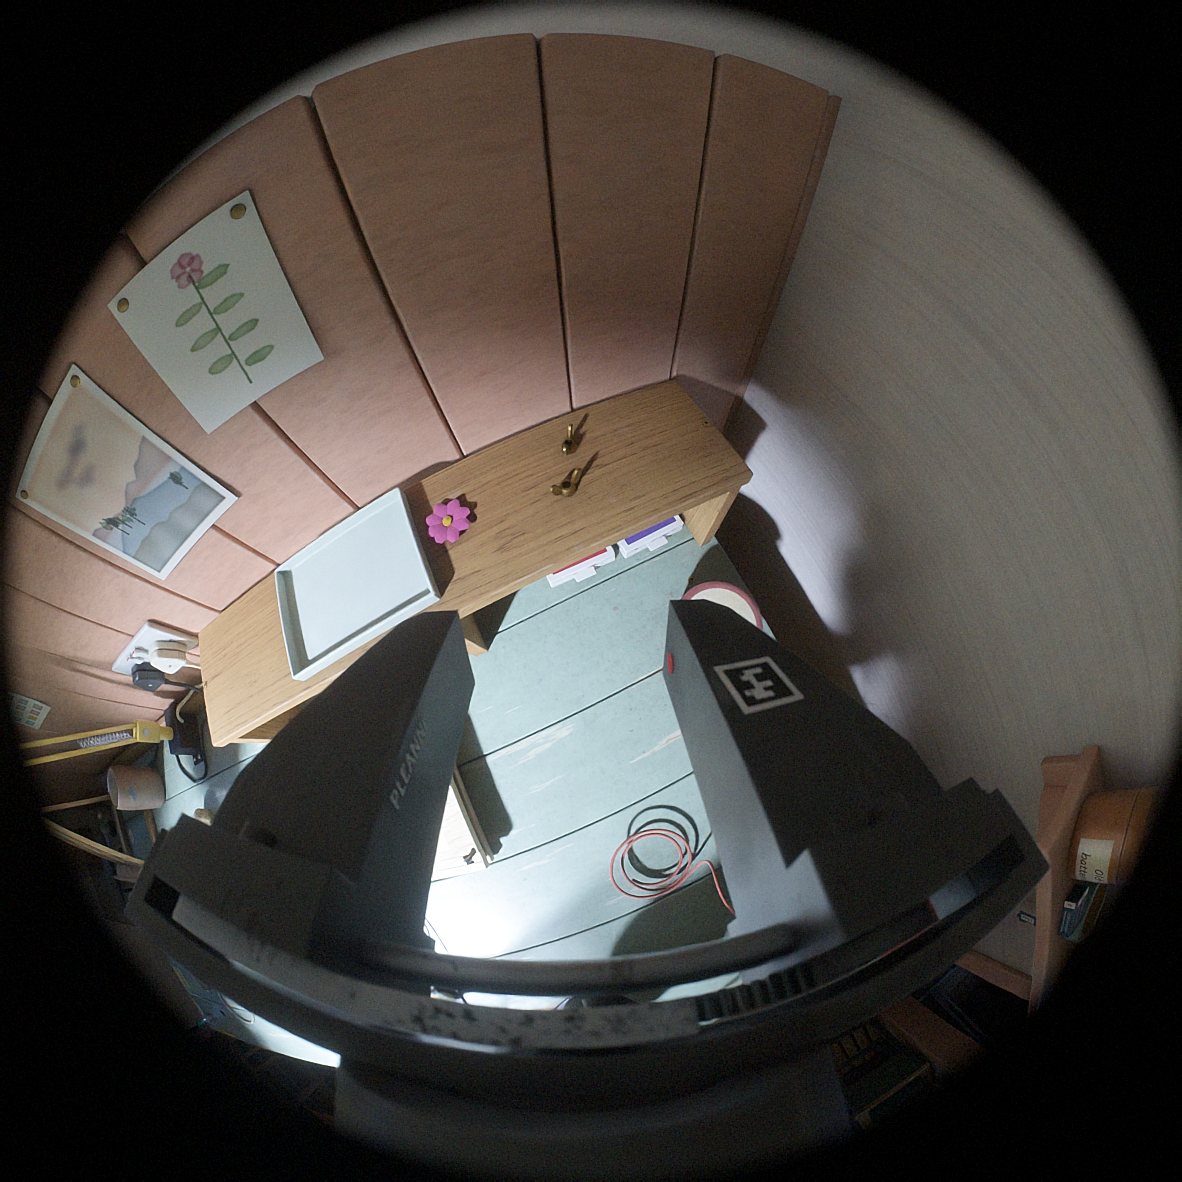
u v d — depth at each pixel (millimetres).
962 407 194
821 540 467
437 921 317
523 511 300
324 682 258
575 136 113
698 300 285
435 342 223
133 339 62
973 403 181
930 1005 573
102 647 174
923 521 292
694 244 224
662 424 327
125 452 105
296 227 92
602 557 435
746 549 675
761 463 515
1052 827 107
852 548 415
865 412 300
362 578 281
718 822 61
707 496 308
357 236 122
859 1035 572
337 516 318
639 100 92
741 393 461
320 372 188
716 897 329
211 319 99
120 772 233
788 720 59
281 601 267
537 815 365
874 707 476
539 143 112
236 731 239
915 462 271
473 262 178
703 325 319
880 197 130
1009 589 211
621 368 338
